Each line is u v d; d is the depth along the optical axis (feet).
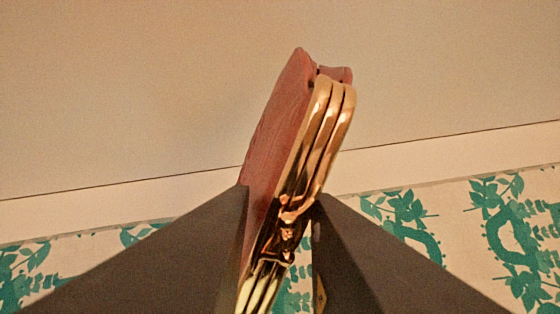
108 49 0.571
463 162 1.047
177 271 0.175
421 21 0.626
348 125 0.333
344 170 1.038
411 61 0.725
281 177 0.348
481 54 0.742
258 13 0.553
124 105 0.706
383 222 0.962
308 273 0.901
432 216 0.969
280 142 0.385
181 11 0.527
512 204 0.983
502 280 0.891
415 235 0.945
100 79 0.629
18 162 0.836
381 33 0.637
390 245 0.244
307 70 0.412
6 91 0.619
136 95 0.684
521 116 1.050
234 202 0.316
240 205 0.308
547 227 0.952
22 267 0.913
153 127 0.793
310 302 0.870
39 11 0.490
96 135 0.786
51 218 0.976
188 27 0.556
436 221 0.962
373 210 0.978
